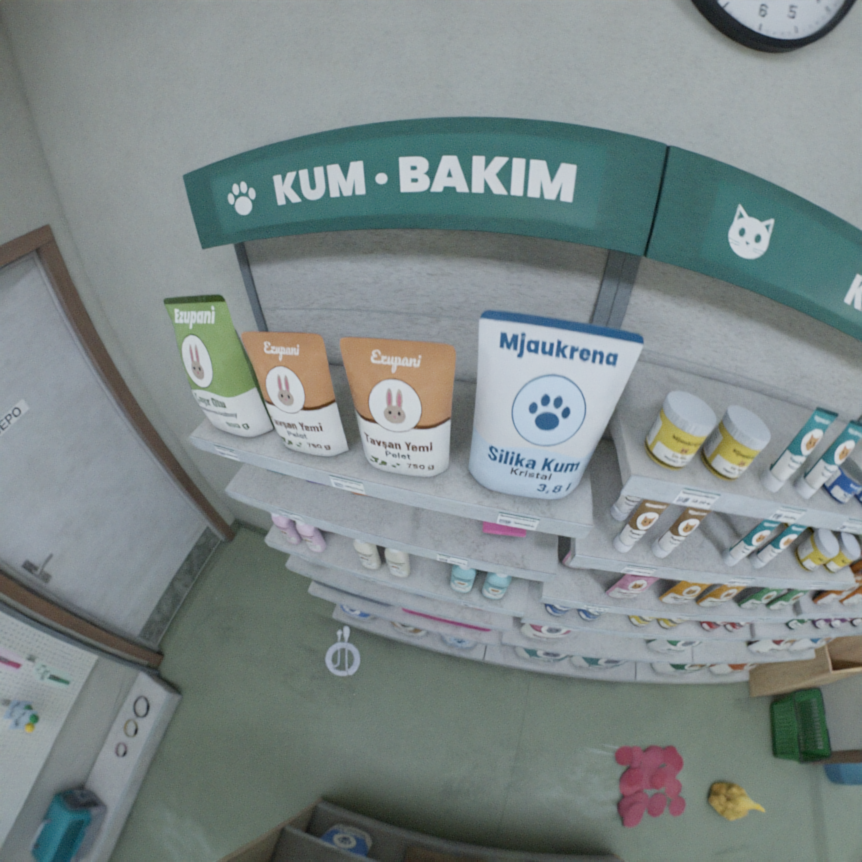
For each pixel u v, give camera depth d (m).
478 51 0.312
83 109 0.385
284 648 1.574
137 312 0.930
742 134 0.259
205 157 0.514
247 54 0.339
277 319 0.773
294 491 0.781
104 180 0.559
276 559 1.980
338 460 0.584
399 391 0.439
